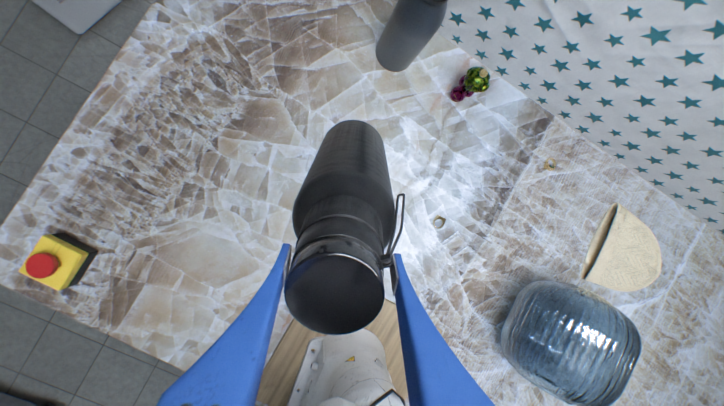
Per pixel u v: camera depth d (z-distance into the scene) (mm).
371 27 751
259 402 715
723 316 917
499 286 806
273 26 716
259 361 132
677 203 889
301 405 690
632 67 590
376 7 752
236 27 703
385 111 757
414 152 769
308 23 728
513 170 810
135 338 675
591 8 533
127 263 672
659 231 881
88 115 659
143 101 675
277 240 720
